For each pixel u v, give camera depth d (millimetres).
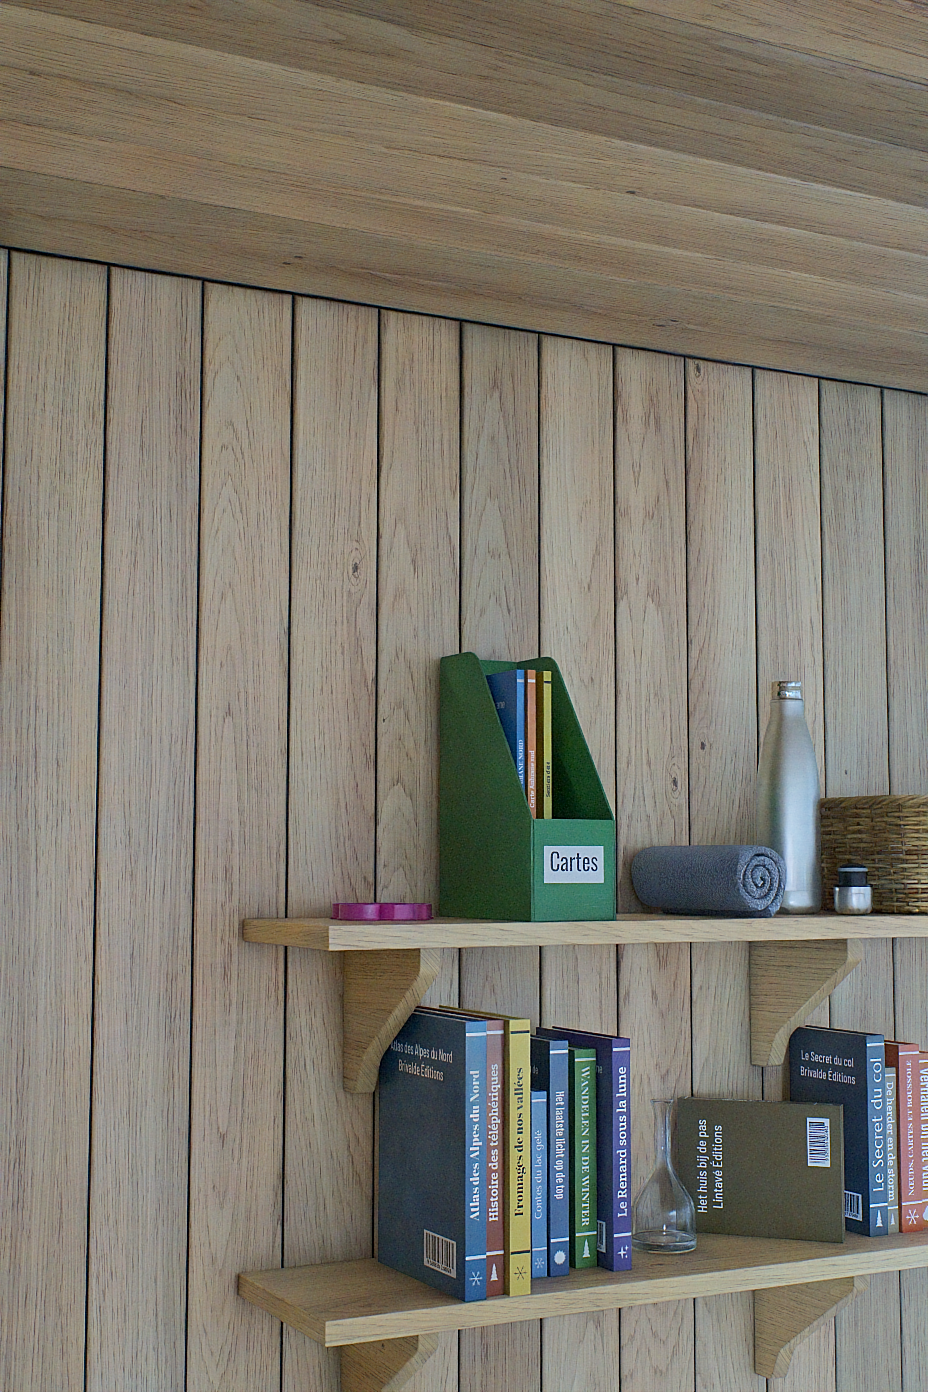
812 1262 1806
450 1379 1841
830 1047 1985
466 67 1330
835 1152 1893
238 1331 1742
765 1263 1788
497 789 1770
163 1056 1730
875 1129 1929
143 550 1764
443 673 1884
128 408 1769
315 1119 1796
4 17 1252
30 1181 1661
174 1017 1738
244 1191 1756
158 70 1335
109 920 1716
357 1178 1812
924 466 2247
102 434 1755
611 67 1329
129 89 1368
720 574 2087
